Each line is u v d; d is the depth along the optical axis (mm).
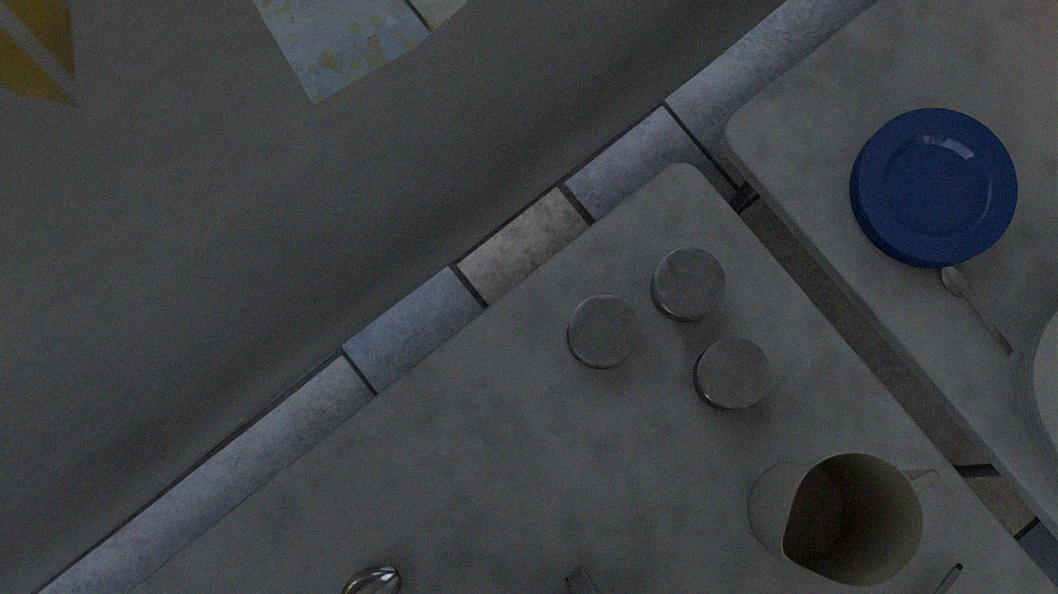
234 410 1757
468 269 2039
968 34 1326
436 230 1646
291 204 1167
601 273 1274
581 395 1250
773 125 1305
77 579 1941
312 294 1495
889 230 1231
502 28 1110
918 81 1315
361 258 1520
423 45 991
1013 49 1323
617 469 1236
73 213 846
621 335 1204
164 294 1117
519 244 2048
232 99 872
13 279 861
